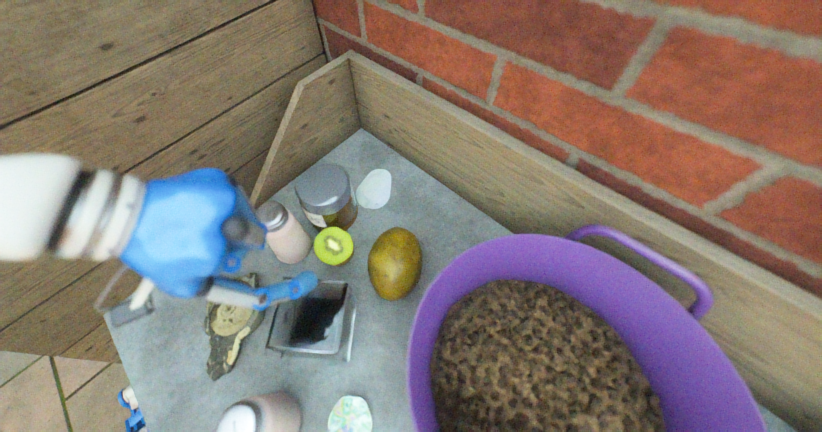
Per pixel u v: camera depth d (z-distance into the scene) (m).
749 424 0.244
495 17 0.316
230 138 0.555
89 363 1.234
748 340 0.304
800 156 0.224
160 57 0.414
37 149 0.378
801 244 0.255
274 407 0.313
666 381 0.300
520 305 0.359
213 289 0.250
